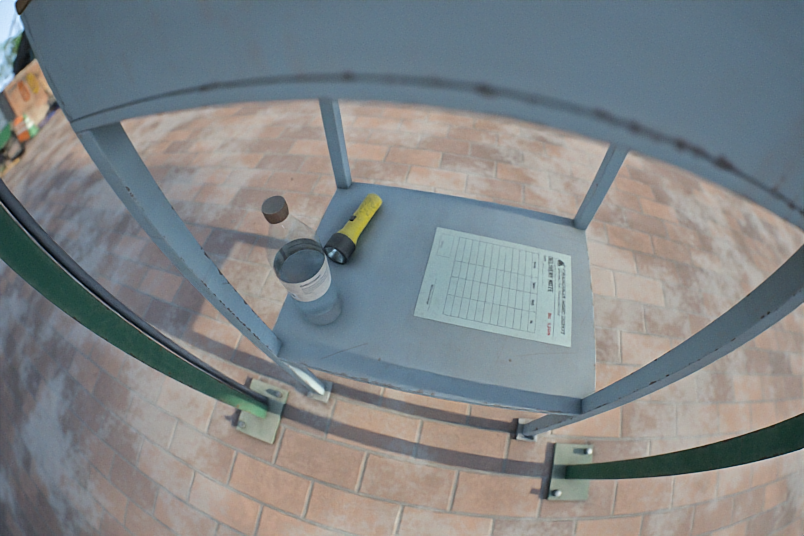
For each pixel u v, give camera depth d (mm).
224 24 89
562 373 523
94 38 84
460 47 90
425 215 717
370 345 558
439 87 105
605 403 408
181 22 87
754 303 170
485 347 554
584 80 88
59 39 77
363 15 86
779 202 85
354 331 572
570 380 515
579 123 102
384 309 596
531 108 103
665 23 59
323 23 89
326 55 100
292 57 102
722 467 231
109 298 309
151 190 229
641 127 94
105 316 294
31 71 2303
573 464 705
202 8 82
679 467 316
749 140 74
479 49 90
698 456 286
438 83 105
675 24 58
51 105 3062
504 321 580
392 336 567
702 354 230
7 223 139
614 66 79
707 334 229
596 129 102
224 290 373
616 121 97
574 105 97
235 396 634
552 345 552
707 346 225
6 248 141
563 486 674
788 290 131
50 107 3159
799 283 119
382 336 567
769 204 90
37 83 2584
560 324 573
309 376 713
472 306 597
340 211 727
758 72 52
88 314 265
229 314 400
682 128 86
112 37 87
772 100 56
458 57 94
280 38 95
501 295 609
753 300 172
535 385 514
